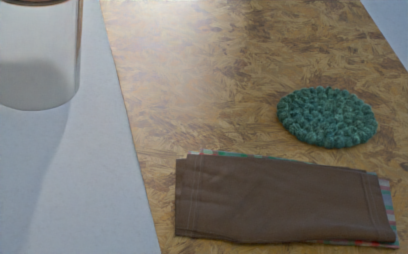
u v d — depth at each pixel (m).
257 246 0.846
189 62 1.073
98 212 0.860
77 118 0.968
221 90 1.036
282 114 0.995
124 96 1.007
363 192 0.909
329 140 0.968
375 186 0.919
